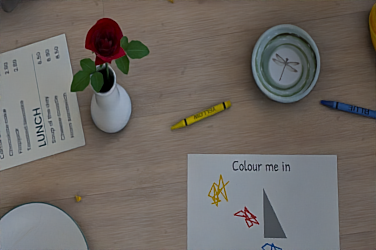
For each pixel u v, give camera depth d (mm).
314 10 1362
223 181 1331
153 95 1377
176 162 1349
